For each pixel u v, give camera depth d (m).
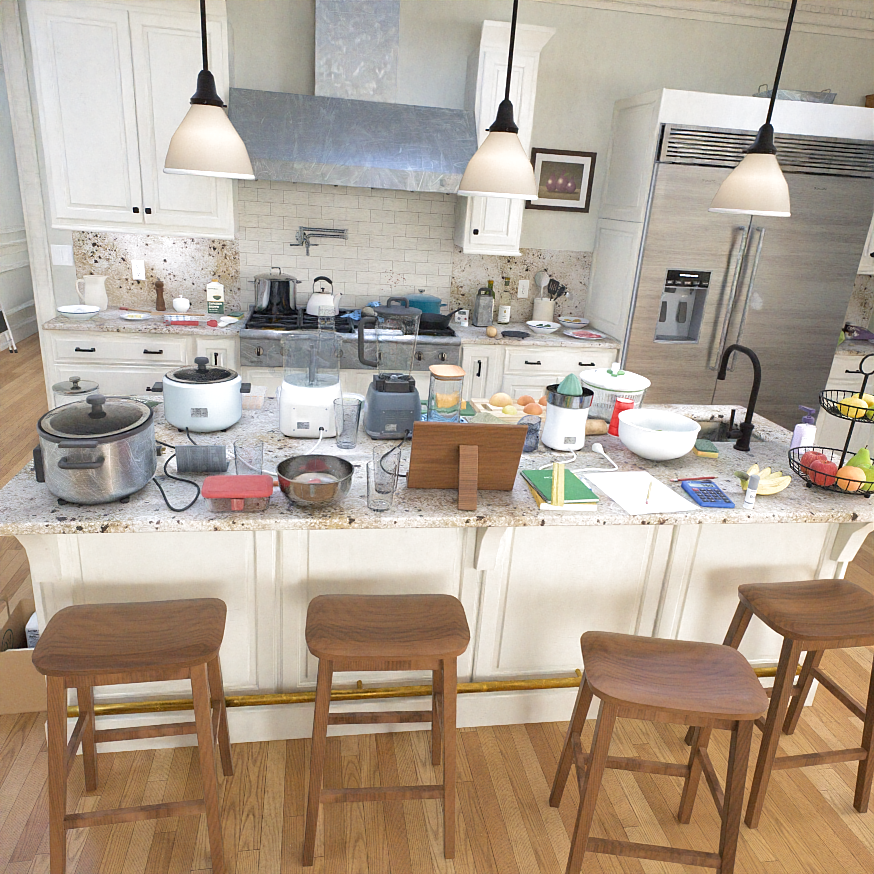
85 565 1.938
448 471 1.880
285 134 3.593
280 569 2.043
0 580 2.983
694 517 1.879
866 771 2.083
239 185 4.084
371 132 3.691
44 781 2.031
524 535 2.136
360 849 1.887
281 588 2.064
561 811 2.047
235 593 2.043
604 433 2.469
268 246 4.225
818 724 2.478
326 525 1.710
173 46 3.519
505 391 4.131
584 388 2.323
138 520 1.636
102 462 1.602
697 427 2.244
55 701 1.591
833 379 4.474
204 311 4.220
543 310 4.455
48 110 3.525
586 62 4.174
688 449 2.211
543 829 1.985
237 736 2.198
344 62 3.692
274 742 2.222
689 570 2.292
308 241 4.179
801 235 4.026
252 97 3.633
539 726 2.368
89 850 1.837
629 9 4.101
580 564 2.206
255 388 3.882
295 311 4.165
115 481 1.659
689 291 4.162
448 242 4.390
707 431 2.843
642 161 3.903
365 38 3.670
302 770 2.125
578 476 2.085
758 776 2.008
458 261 4.431
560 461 2.195
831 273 4.138
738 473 1.994
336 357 3.857
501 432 1.795
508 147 1.917
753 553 2.301
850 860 1.966
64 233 4.034
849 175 4.222
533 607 2.233
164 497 1.745
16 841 1.849
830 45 4.373
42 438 1.627
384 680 2.239
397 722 2.081
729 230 3.946
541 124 4.252
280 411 2.223
